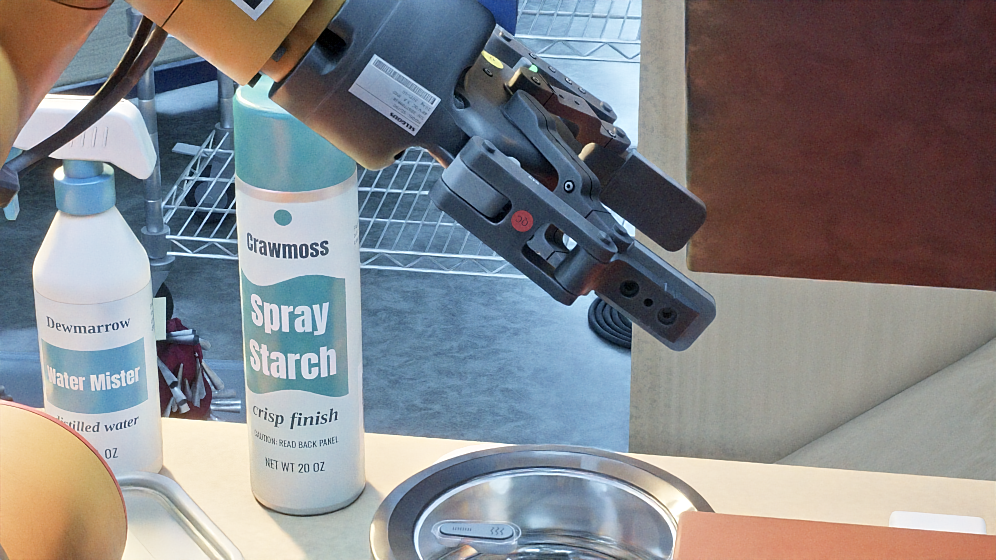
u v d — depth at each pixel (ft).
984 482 4.421
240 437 4.576
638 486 3.928
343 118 2.537
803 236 2.974
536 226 2.438
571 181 2.525
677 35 9.263
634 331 9.855
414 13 2.501
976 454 8.894
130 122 4.108
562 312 11.379
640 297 2.518
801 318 9.710
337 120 2.543
